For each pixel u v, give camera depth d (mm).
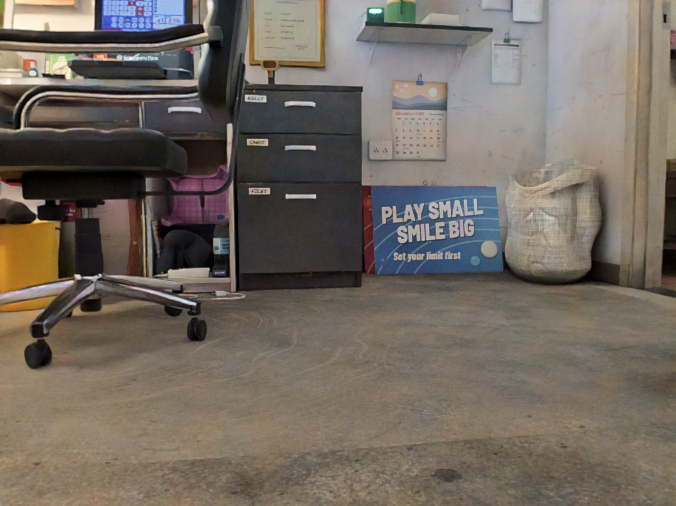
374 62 2556
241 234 2046
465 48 2614
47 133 1118
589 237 2203
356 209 2101
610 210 2229
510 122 2681
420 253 2566
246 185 2032
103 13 2093
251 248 2056
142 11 2116
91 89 1585
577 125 2447
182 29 1086
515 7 2614
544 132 2712
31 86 1899
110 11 2098
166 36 1086
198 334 1323
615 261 2204
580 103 2419
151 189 2061
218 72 1173
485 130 2666
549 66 2667
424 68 2594
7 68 1975
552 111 2653
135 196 1333
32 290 1321
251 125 2015
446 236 2597
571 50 2475
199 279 2020
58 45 1062
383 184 2616
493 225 2640
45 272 1741
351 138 2074
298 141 2045
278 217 2060
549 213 2168
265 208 2050
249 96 2004
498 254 2621
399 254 2551
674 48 2592
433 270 2562
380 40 2529
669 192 2486
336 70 2534
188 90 1626
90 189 1289
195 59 2438
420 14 2567
